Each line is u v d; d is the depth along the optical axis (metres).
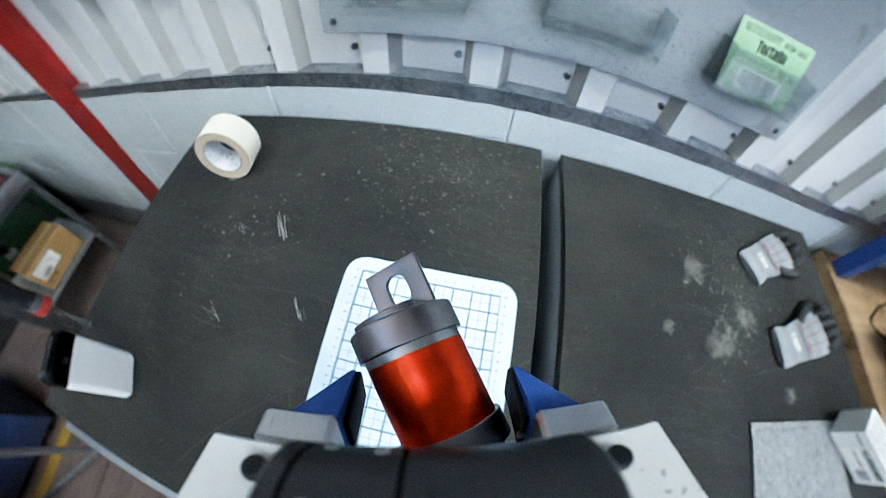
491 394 0.372
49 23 0.394
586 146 0.569
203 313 0.398
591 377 0.387
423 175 0.541
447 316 0.107
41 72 0.513
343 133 0.589
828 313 0.417
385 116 0.604
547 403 0.084
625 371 0.390
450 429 0.088
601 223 0.513
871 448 0.249
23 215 1.083
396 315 0.099
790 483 0.280
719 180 0.532
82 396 0.303
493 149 0.582
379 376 0.099
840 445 0.292
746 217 0.555
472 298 0.435
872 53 0.244
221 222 0.478
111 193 1.175
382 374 0.098
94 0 0.384
